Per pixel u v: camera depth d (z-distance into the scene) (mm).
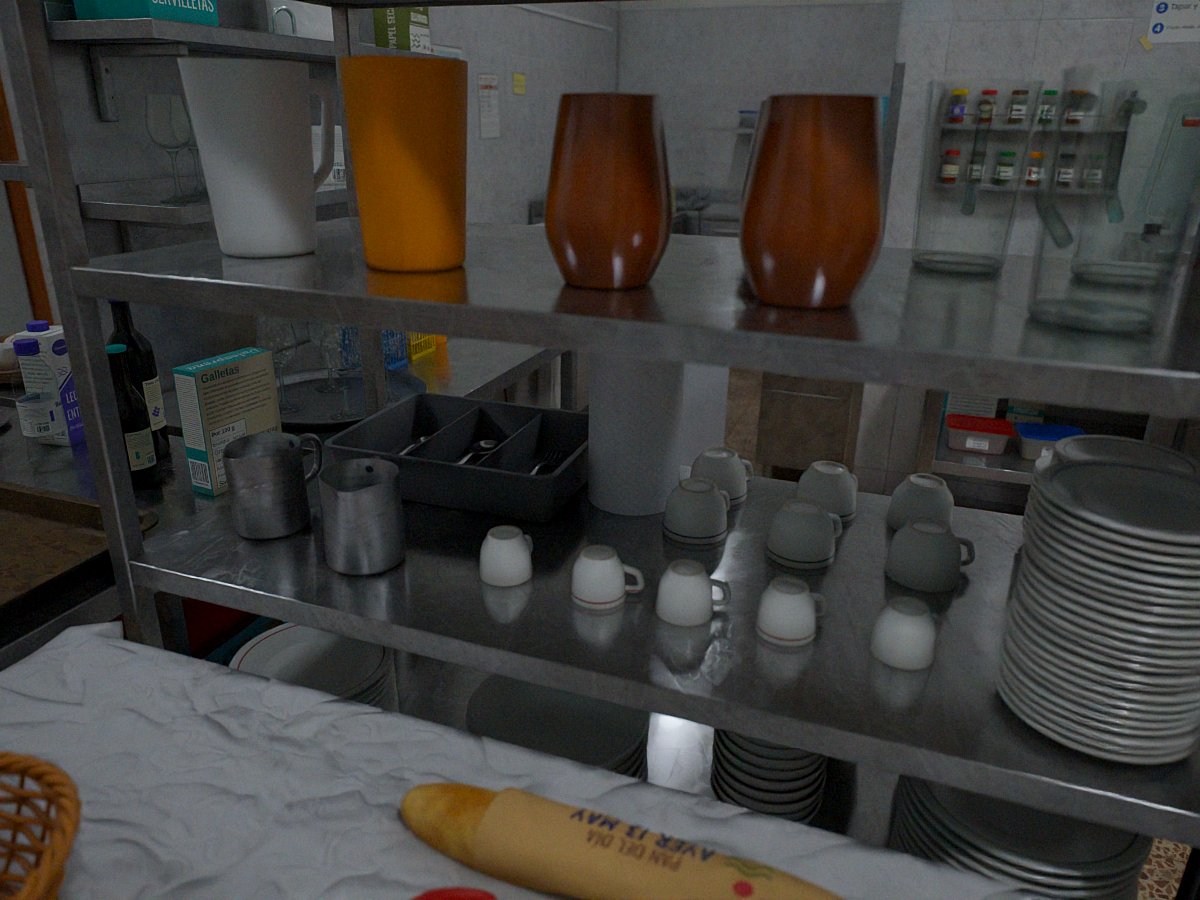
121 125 1665
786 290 730
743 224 742
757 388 4898
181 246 1028
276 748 833
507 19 4466
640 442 1106
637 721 1048
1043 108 2640
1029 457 2553
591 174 758
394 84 799
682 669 827
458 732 845
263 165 916
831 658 848
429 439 1221
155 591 1156
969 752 724
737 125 5868
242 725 862
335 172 2019
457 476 1125
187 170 1826
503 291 796
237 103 888
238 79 879
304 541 1062
